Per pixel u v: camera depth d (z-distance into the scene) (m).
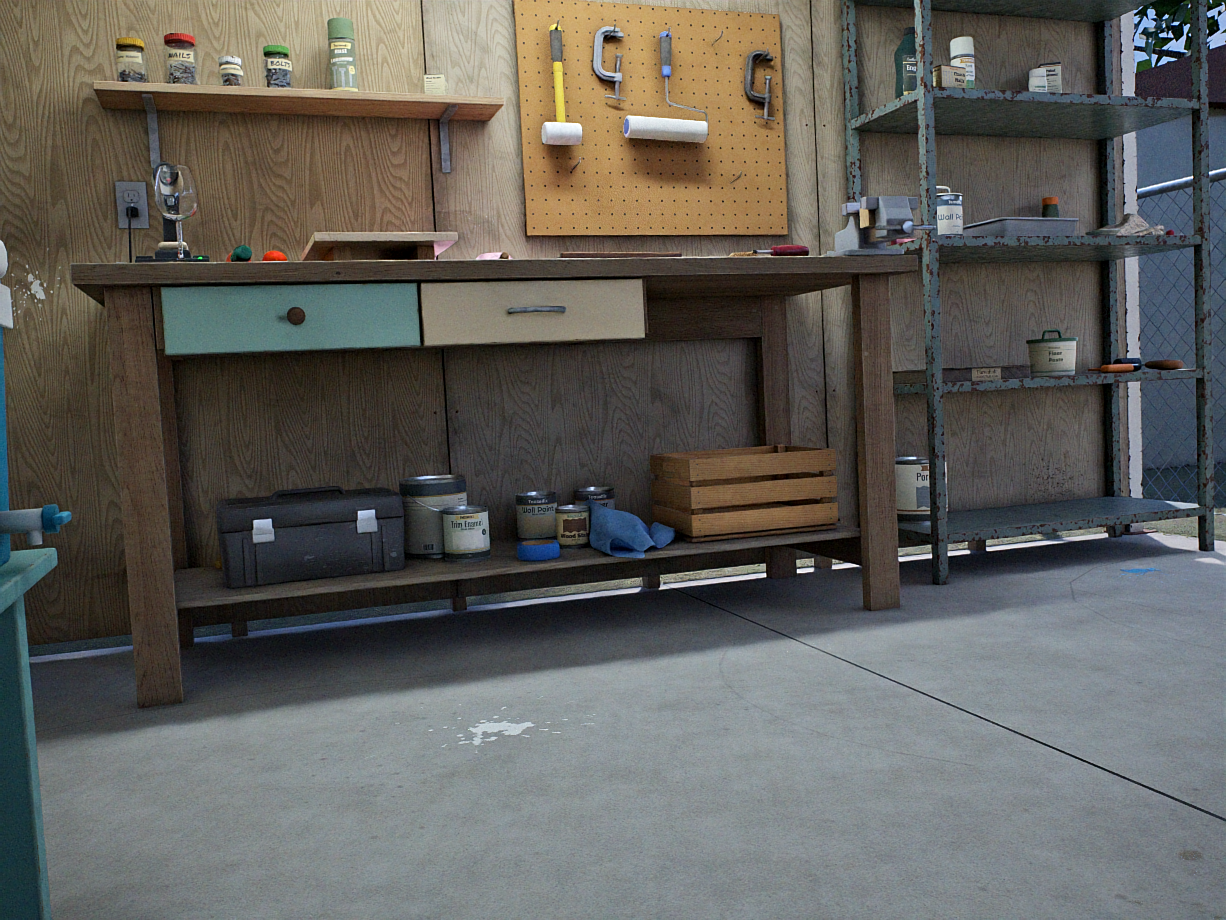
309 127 2.775
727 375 3.191
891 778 1.581
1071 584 2.908
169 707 2.156
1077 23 3.543
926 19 2.891
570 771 1.678
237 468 2.756
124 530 2.135
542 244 2.990
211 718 2.064
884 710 1.902
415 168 2.868
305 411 2.804
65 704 2.218
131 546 2.140
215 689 2.276
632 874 1.313
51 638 2.634
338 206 2.808
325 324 2.220
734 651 2.372
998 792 1.509
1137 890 1.209
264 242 2.753
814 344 3.281
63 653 2.695
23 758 1.134
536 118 2.942
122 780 1.742
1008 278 3.501
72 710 2.170
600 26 2.989
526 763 1.725
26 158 2.569
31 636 2.620
